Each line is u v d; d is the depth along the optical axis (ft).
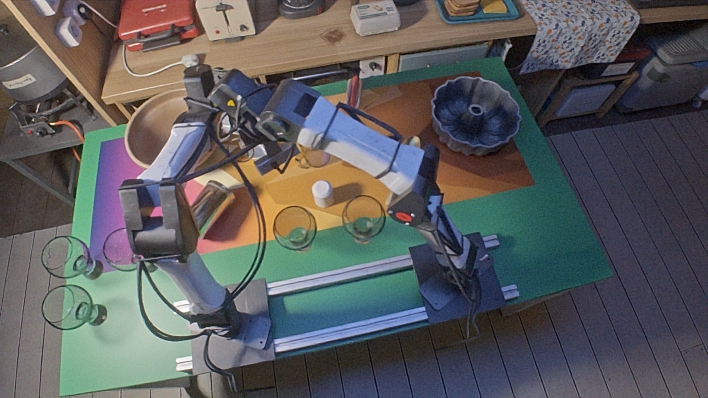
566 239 3.219
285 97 1.720
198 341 2.782
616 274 5.446
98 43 4.091
